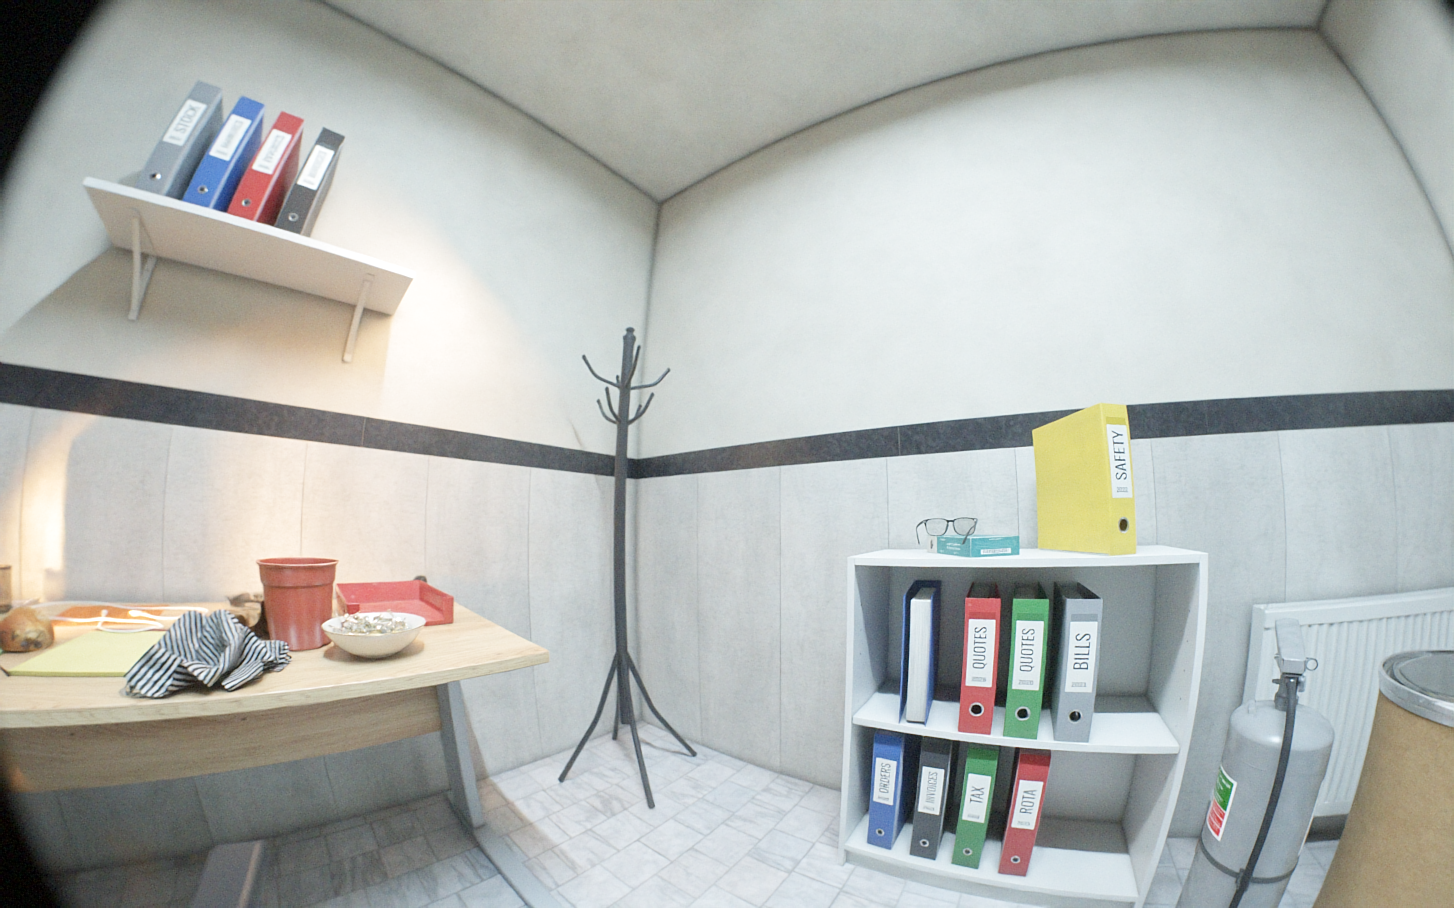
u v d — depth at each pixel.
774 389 1.570
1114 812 0.791
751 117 1.522
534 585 1.470
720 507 1.665
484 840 0.826
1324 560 0.588
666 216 2.044
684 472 1.784
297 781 0.642
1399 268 0.400
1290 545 0.653
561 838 0.953
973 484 1.169
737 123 1.555
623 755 1.507
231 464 0.621
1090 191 0.972
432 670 0.529
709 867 0.913
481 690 1.229
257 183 0.461
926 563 0.897
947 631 1.129
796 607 1.453
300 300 0.756
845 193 1.458
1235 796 0.381
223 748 0.435
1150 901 0.539
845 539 1.376
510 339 1.407
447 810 0.942
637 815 1.125
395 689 0.469
